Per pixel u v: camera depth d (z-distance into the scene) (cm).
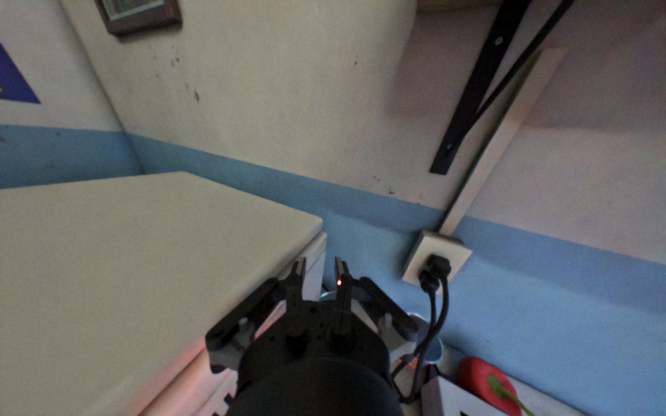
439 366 32.2
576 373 26.6
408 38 19.2
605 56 14.3
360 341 8.4
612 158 16.3
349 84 23.8
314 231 23.9
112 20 38.1
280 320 9.5
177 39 34.2
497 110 18.4
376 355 7.7
